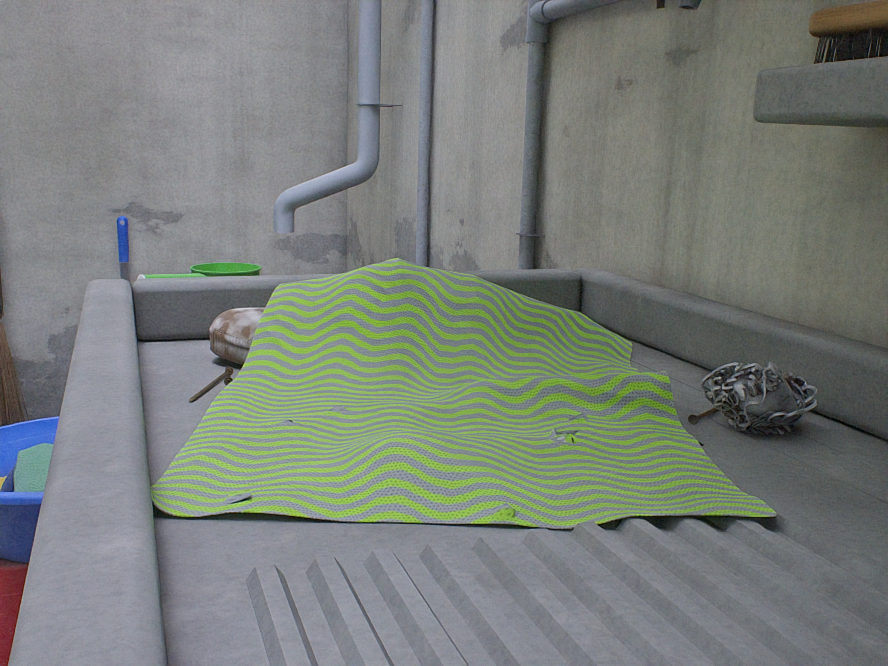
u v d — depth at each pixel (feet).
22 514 4.407
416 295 2.440
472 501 1.500
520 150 3.921
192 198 6.573
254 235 6.785
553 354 2.494
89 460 1.193
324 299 2.428
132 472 1.161
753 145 2.482
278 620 1.115
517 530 1.443
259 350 2.349
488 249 4.315
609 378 2.063
